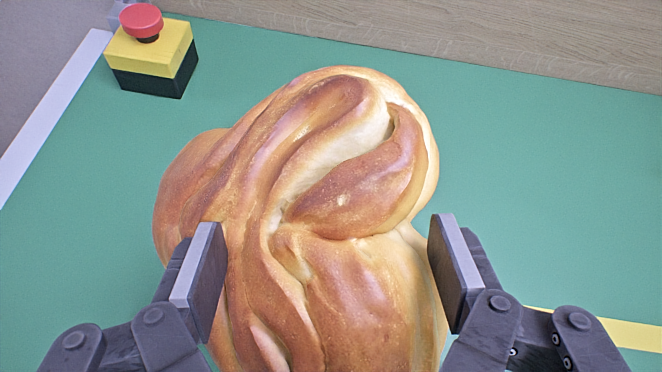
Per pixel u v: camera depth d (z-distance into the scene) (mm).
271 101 168
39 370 95
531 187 431
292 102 160
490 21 470
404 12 475
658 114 509
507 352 96
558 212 418
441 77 506
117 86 448
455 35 493
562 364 104
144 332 103
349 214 140
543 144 465
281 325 139
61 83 446
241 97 457
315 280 136
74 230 359
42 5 609
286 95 166
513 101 496
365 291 132
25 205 366
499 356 95
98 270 343
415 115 155
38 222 359
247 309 144
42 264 341
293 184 154
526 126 477
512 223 406
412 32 497
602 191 438
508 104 493
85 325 105
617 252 400
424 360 140
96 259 347
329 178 142
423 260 153
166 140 417
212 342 157
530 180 436
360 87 151
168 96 443
